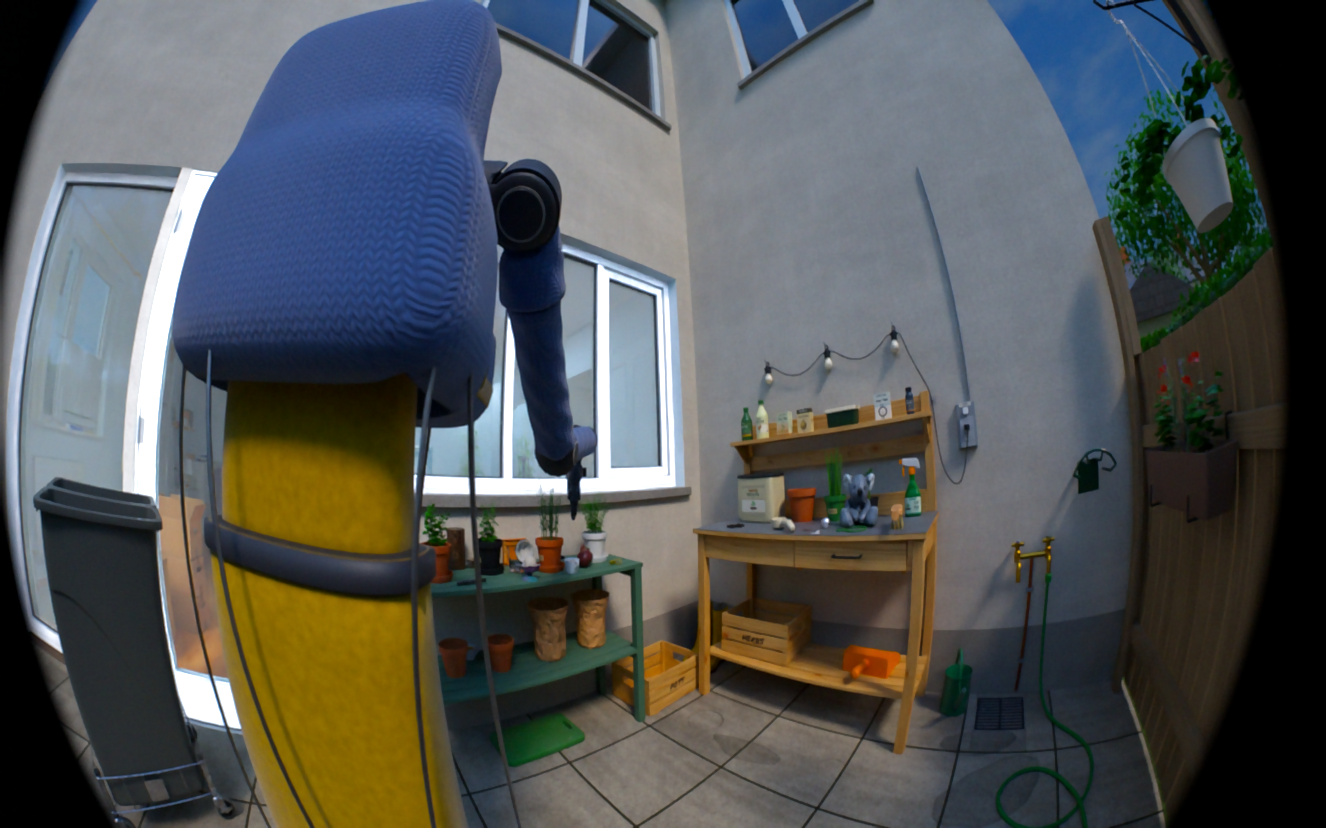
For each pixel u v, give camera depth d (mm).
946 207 1411
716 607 2188
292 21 1012
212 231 203
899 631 1409
